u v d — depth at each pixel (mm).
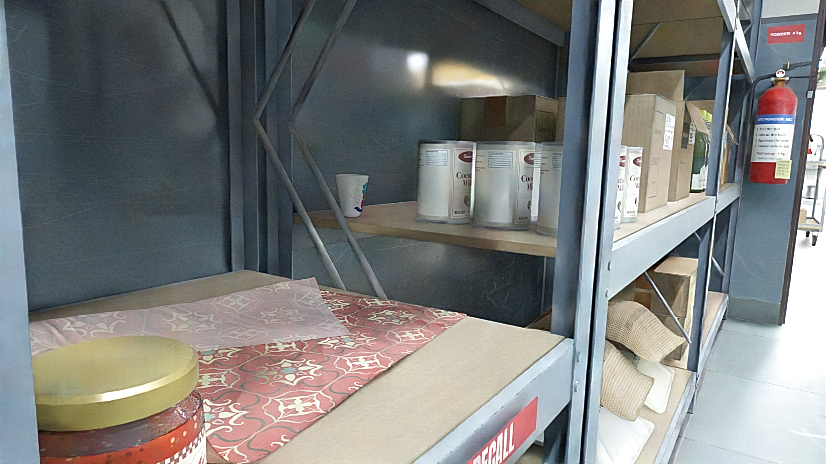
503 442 343
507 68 1399
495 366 426
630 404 1041
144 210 633
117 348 237
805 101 2288
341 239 894
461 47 1195
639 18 1474
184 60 655
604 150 528
